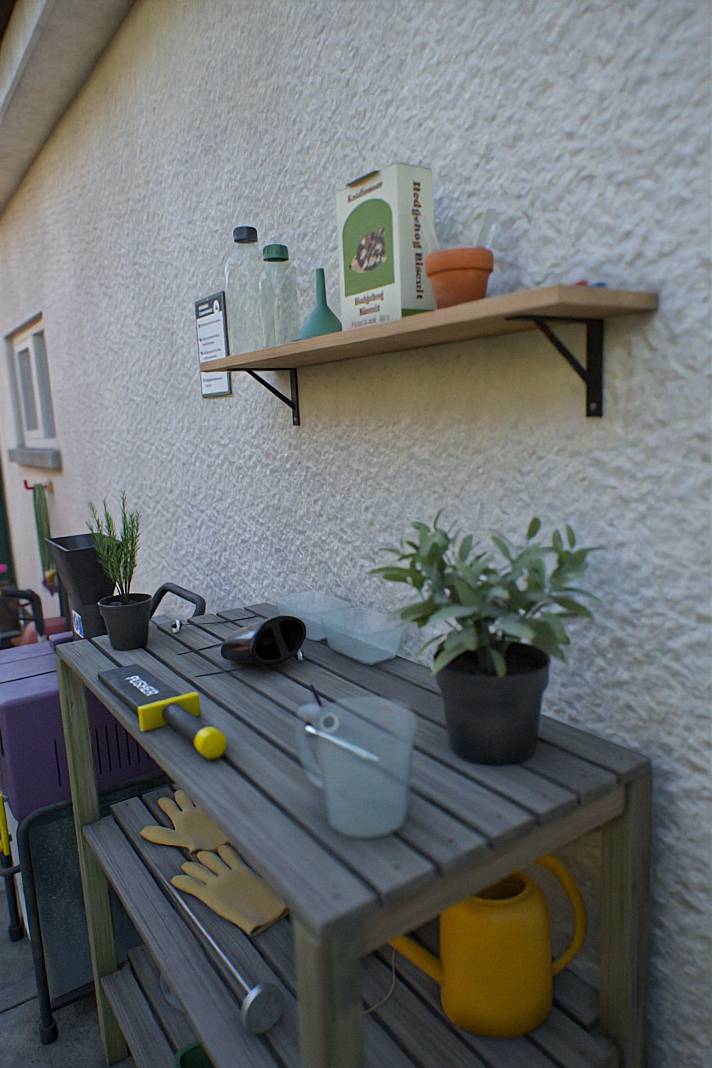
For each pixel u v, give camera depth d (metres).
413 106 1.026
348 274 1.023
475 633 0.803
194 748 0.870
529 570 0.779
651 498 0.797
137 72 1.849
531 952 0.831
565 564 0.774
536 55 0.844
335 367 1.279
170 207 1.790
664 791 0.833
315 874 0.620
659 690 0.821
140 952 1.451
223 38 1.454
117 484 2.488
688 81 0.703
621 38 0.754
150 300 1.990
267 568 1.611
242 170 1.462
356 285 1.011
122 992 1.351
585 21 0.786
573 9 0.796
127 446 2.337
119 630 1.246
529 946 0.829
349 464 1.283
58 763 1.438
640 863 0.806
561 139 0.831
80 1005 1.579
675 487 0.771
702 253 0.714
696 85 0.697
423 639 1.173
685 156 0.715
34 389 3.598
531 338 0.906
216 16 1.466
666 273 0.748
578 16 0.792
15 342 3.837
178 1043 1.234
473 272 0.851
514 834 0.677
